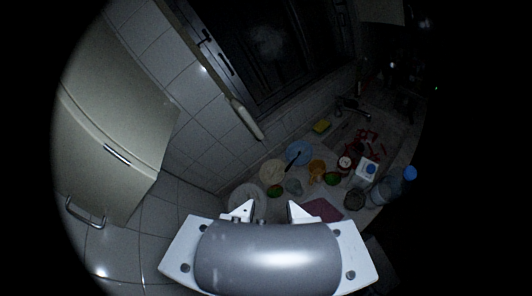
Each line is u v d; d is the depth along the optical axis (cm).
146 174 11.2
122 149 8.7
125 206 10.8
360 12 29.9
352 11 32.6
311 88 59.4
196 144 45.0
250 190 62.2
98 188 6.3
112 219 9.5
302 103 59.0
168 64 23.9
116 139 8.0
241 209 10.7
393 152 52.2
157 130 18.0
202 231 6.1
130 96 12.9
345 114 65.5
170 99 30.6
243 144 56.9
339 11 37.8
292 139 68.7
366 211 34.3
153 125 17.4
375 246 26.5
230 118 46.1
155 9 9.9
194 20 22.2
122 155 8.4
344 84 65.1
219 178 62.4
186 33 19.3
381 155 56.4
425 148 70.3
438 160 50.3
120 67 10.4
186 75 29.1
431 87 66.2
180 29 17.6
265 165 65.4
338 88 64.7
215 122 44.0
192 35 25.1
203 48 30.0
